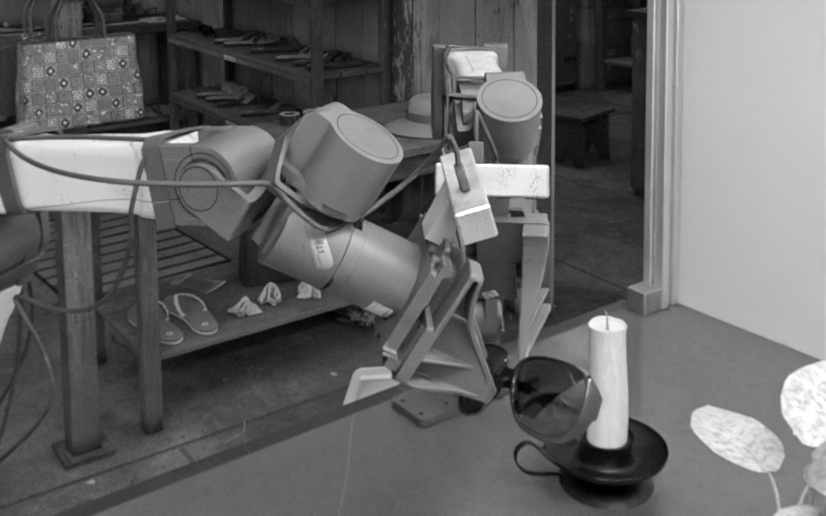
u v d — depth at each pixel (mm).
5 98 2294
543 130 3060
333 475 1097
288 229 668
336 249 676
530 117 827
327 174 655
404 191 3492
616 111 6111
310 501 1050
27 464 2347
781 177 1385
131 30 4870
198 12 5122
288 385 2715
